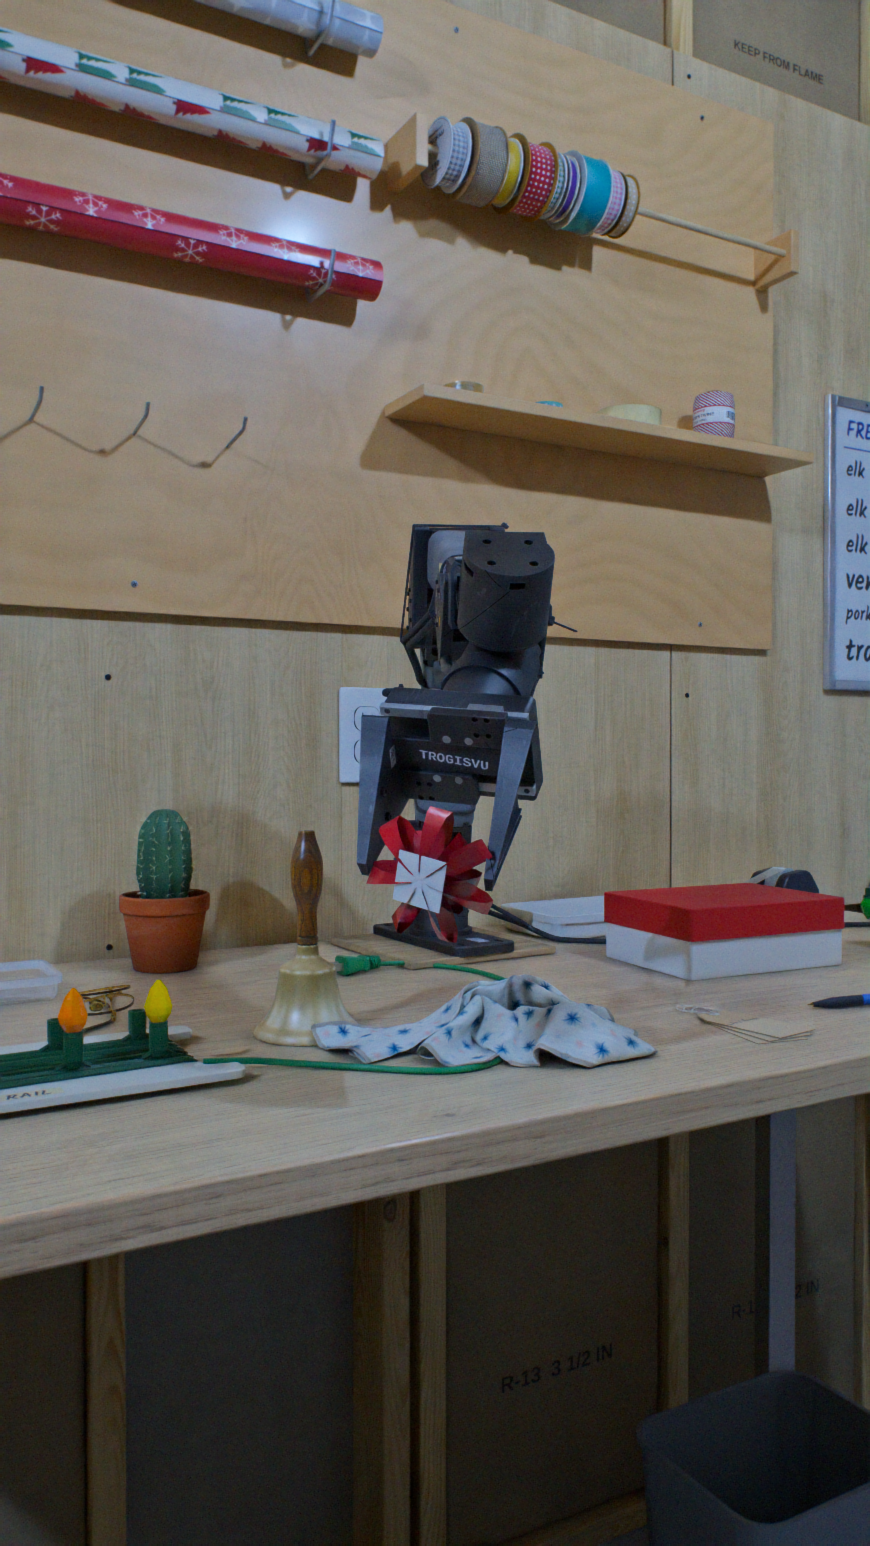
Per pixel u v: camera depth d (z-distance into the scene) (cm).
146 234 117.4
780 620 171.4
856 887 180.3
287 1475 145.0
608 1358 160.5
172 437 124.5
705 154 161.3
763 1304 162.5
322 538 133.3
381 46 136.2
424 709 74.1
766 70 172.0
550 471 149.0
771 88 169.0
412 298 138.7
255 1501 143.0
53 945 120.2
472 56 142.4
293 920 133.5
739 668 167.4
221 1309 140.5
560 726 151.8
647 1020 93.9
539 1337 154.7
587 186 139.1
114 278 121.2
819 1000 98.0
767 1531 116.6
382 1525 142.0
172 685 126.1
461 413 135.4
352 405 135.0
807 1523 118.4
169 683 125.9
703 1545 123.7
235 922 130.0
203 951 126.3
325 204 132.9
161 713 125.5
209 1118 68.9
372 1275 143.9
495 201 138.2
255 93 128.6
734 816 167.3
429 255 139.8
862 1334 184.4
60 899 120.5
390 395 137.4
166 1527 137.4
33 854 119.1
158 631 125.3
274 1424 144.1
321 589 133.3
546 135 148.0
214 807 128.6
